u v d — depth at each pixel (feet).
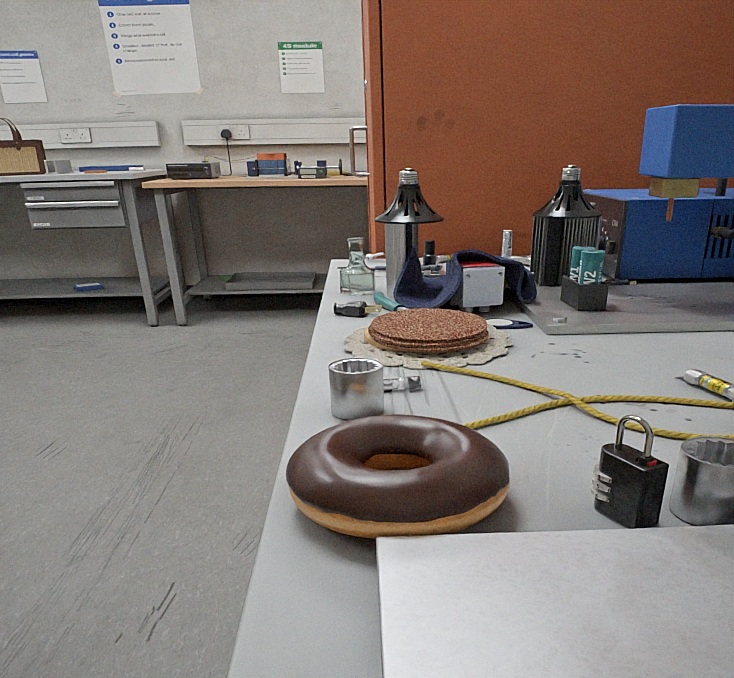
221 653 3.703
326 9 10.669
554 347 1.900
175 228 11.905
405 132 3.452
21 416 7.107
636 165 3.566
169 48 10.828
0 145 9.480
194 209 11.716
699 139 1.963
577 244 2.677
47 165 9.743
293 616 0.822
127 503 5.318
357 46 10.926
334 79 11.132
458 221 3.659
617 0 3.218
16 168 9.673
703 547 0.875
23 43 10.715
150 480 5.683
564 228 2.681
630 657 0.687
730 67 3.367
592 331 2.025
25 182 9.616
